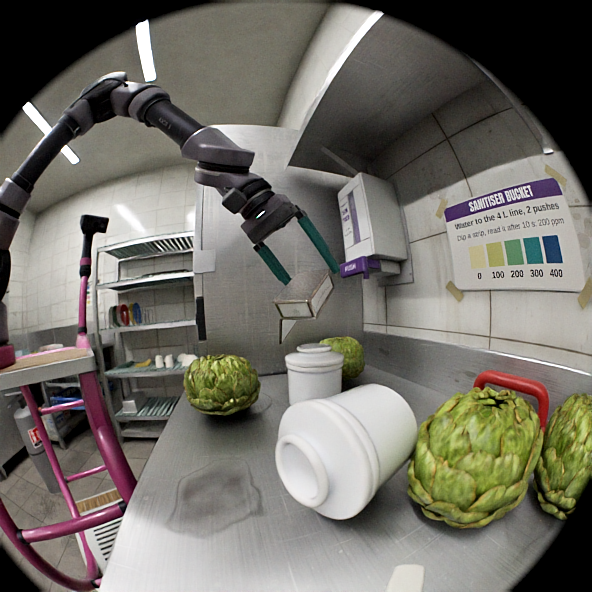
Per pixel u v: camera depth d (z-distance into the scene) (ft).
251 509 0.477
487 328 0.771
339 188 1.820
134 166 4.549
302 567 0.278
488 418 0.274
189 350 6.238
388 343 1.613
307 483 0.458
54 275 4.653
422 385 1.246
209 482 0.586
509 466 0.170
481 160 0.453
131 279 4.314
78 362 0.778
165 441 0.814
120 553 0.227
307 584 0.228
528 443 0.169
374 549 0.289
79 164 3.015
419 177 0.980
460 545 0.184
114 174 4.489
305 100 2.103
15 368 0.480
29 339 4.469
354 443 0.353
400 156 1.055
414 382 1.326
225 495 0.530
